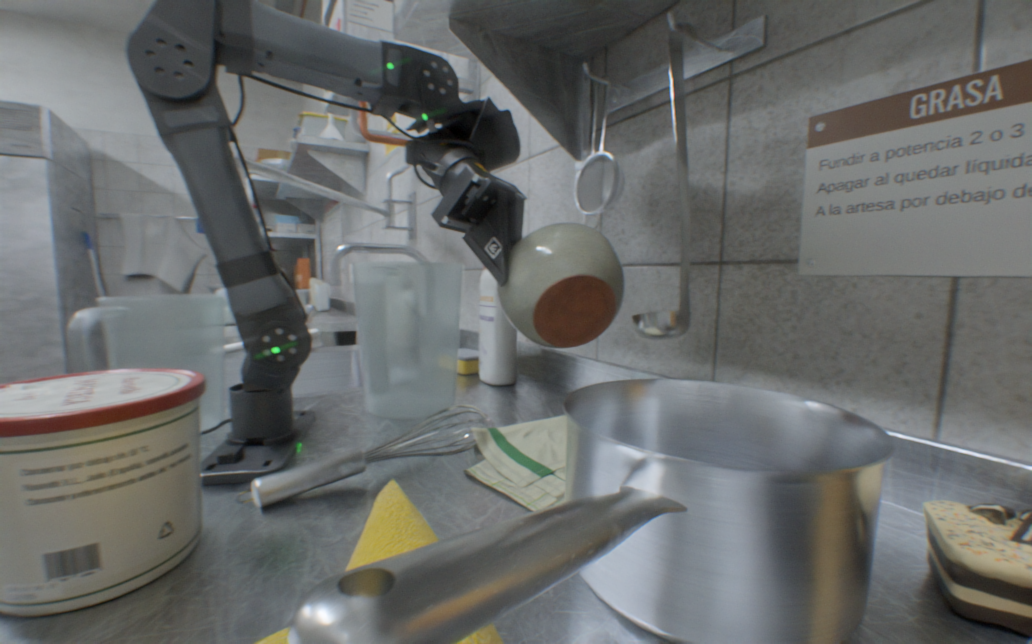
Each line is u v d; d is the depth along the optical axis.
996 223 0.309
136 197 3.179
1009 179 0.302
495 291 0.736
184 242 3.267
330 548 0.300
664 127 0.560
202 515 0.338
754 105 0.459
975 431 0.327
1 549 0.222
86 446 0.229
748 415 0.342
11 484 0.217
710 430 0.359
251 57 0.427
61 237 2.462
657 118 0.568
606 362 0.657
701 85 0.511
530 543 0.127
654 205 0.581
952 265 0.331
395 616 0.088
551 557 0.128
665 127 0.558
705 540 0.204
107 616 0.234
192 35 0.378
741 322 0.486
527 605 0.249
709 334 0.521
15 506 0.219
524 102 0.627
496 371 0.751
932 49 0.335
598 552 0.149
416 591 0.095
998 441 0.317
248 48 0.414
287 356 0.451
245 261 0.430
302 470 0.367
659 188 0.572
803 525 0.196
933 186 0.338
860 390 0.392
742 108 0.471
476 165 0.513
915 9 0.341
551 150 0.765
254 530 0.320
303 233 3.043
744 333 0.484
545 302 0.468
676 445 0.369
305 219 3.707
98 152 3.044
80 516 0.231
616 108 0.618
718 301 0.509
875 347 0.381
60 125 2.496
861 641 0.222
